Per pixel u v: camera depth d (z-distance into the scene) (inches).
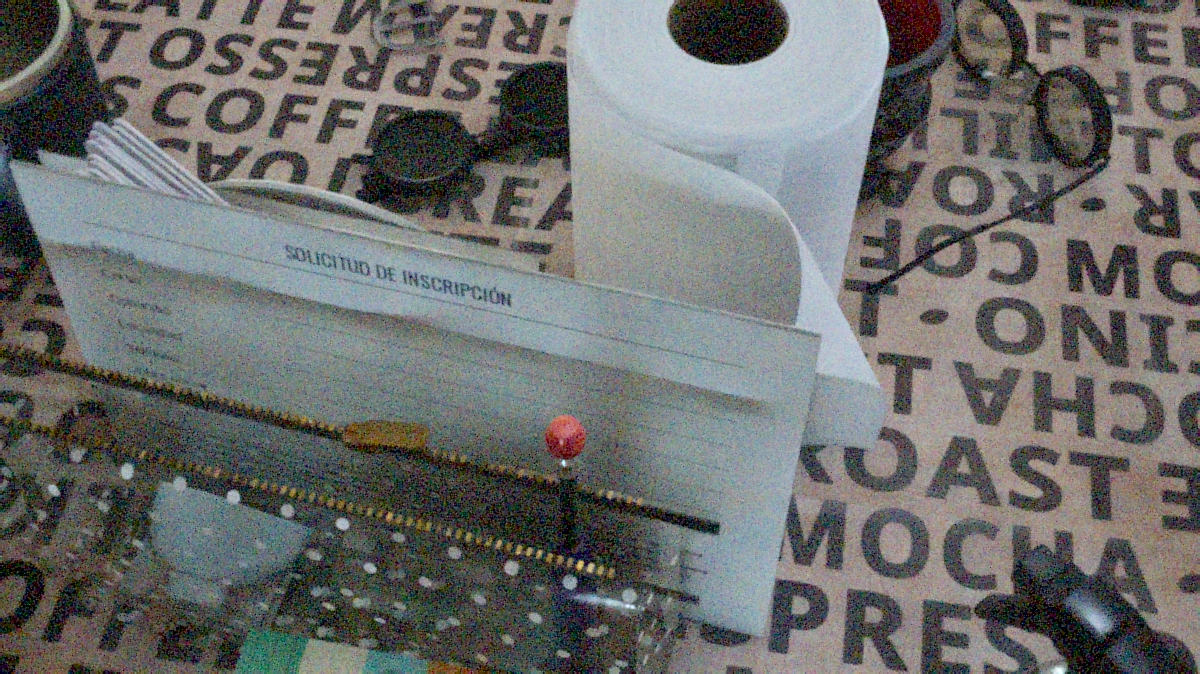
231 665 22.58
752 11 20.43
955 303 26.54
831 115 18.66
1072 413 25.09
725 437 19.20
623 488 20.73
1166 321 26.22
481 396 20.05
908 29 26.07
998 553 23.52
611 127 19.08
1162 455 24.56
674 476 20.17
